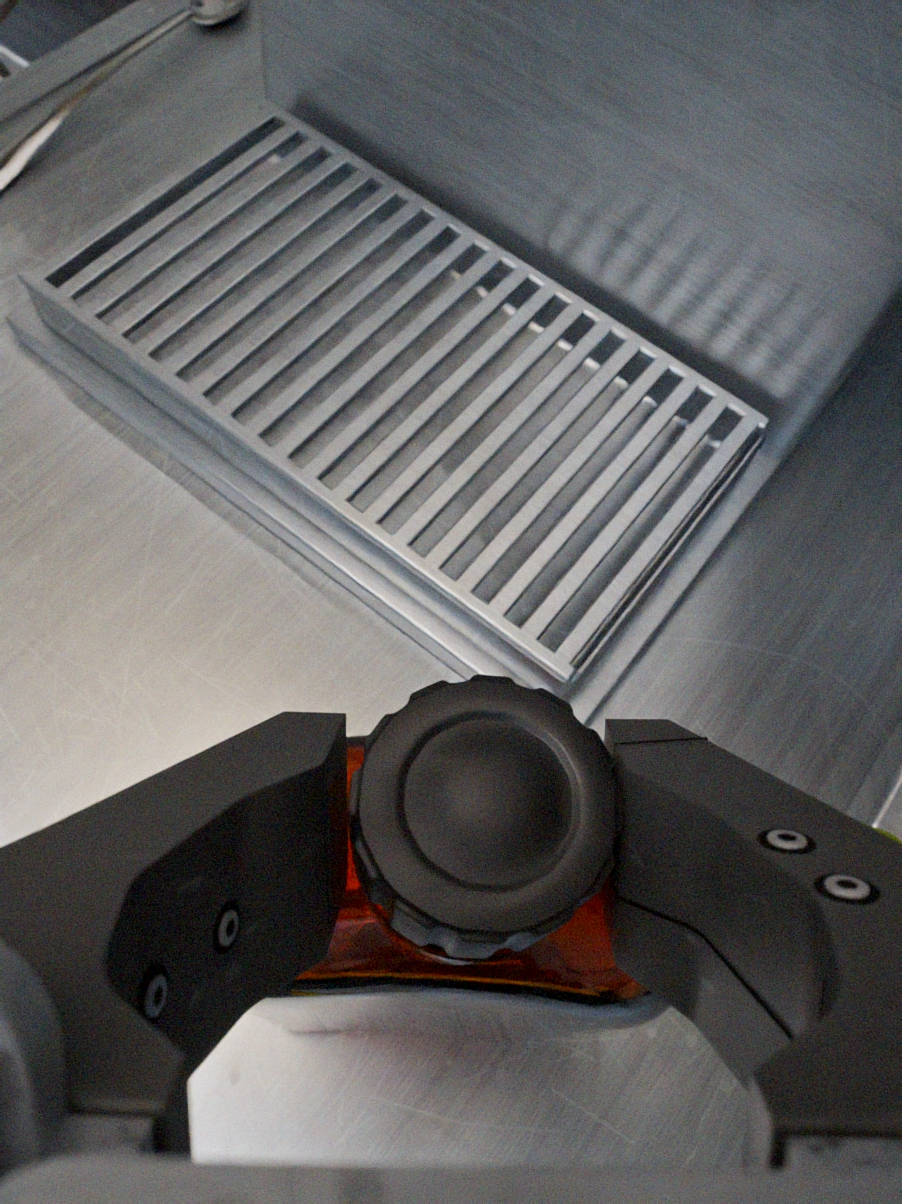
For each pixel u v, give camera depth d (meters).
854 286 0.305
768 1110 0.056
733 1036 0.096
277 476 0.338
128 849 0.088
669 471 0.345
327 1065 0.286
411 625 0.340
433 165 0.384
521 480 0.339
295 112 0.413
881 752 0.343
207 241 0.401
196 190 0.381
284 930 0.110
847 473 0.401
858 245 0.294
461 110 0.355
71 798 0.312
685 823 0.103
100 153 0.437
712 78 0.285
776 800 0.102
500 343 0.362
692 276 0.343
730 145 0.297
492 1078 0.289
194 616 0.344
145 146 0.442
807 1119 0.055
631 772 0.111
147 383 0.352
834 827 0.096
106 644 0.336
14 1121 0.051
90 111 0.448
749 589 0.372
